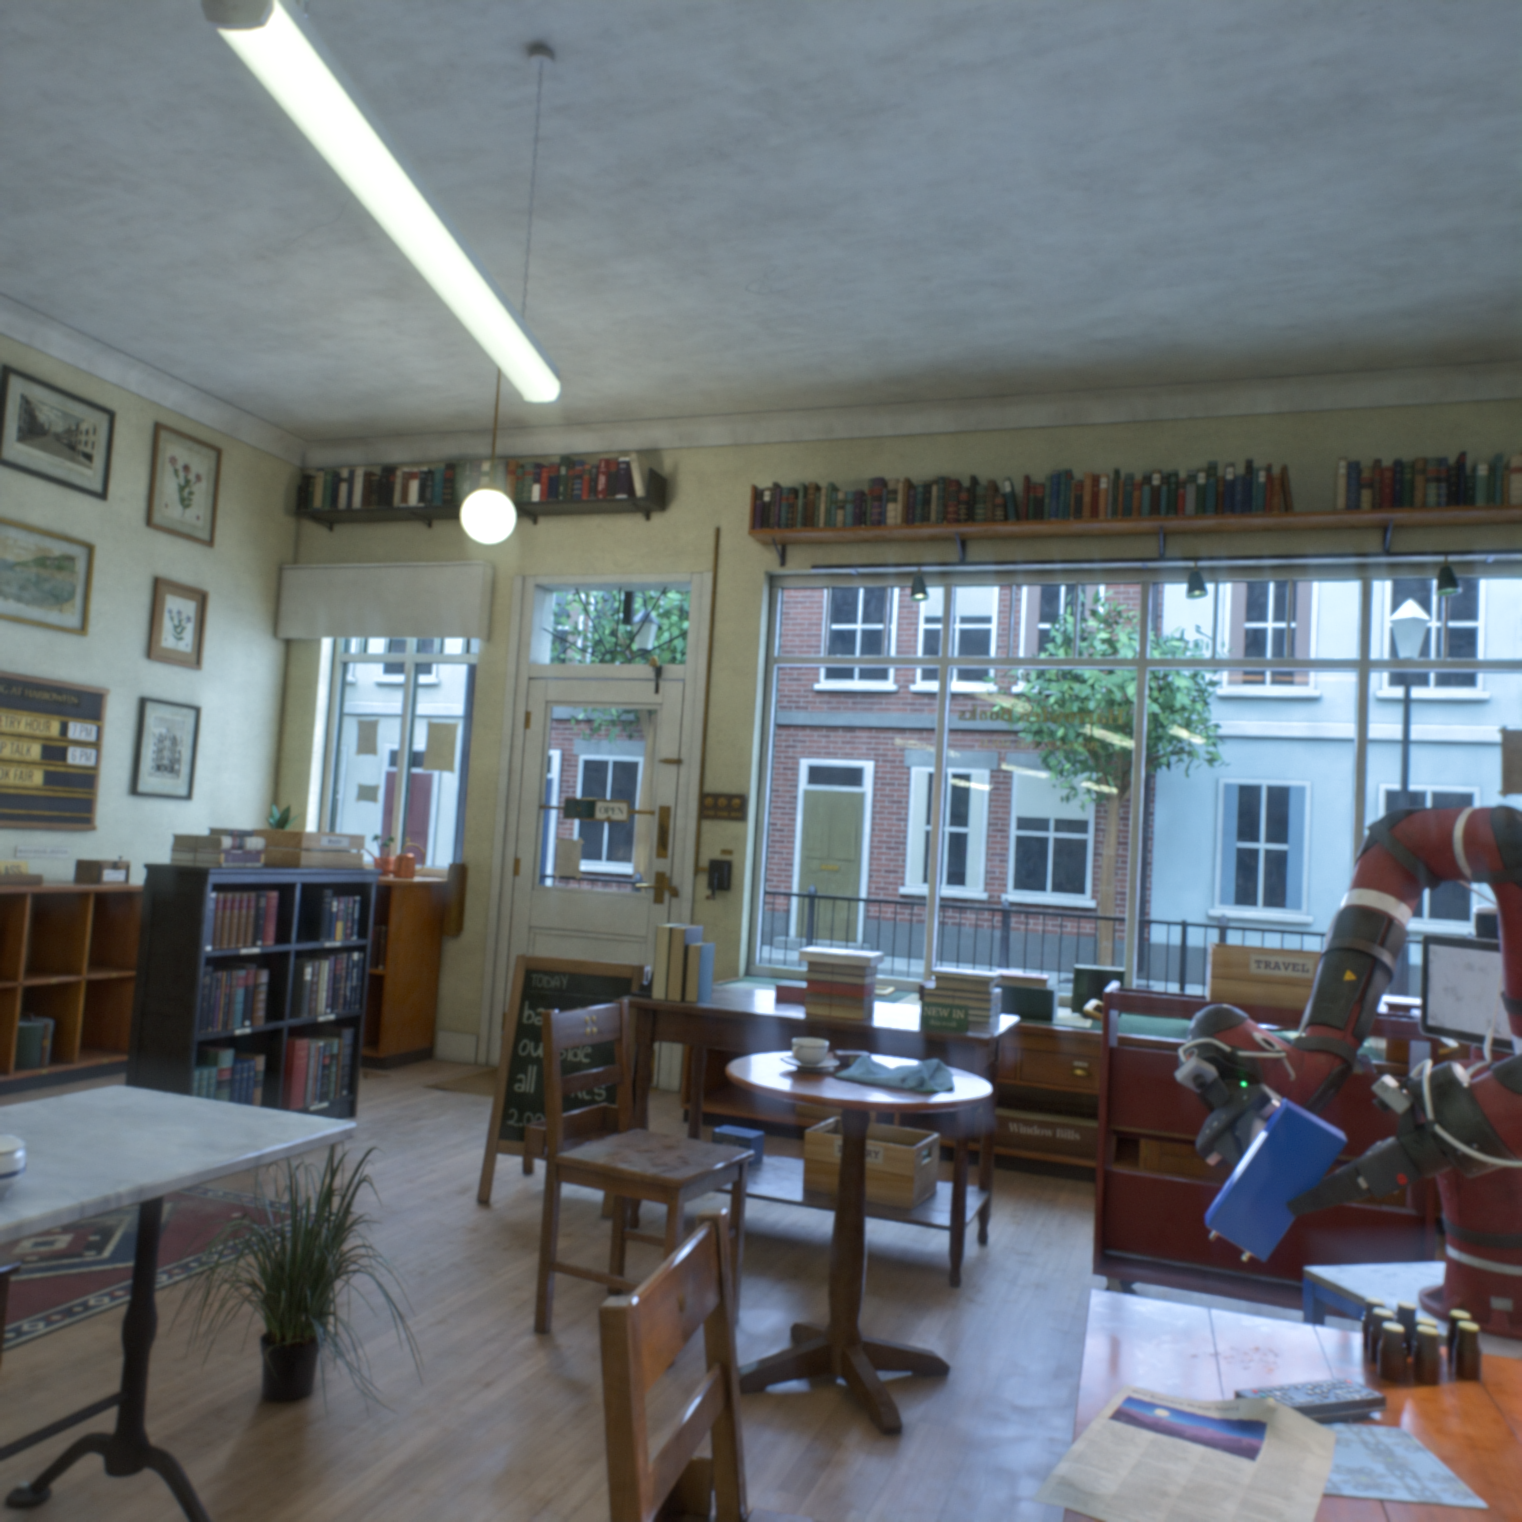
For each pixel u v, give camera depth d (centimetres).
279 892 517.0
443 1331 324.9
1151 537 595.1
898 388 610.9
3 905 566.2
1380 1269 208.9
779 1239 417.9
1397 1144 131.2
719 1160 332.7
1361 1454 122.7
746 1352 323.2
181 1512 234.6
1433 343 525.7
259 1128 231.6
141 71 389.7
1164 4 331.0
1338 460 552.1
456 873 701.8
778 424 660.7
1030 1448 280.4
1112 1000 372.4
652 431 685.5
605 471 675.6
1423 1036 344.1
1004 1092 596.3
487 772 709.1
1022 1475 267.9
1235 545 581.9
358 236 488.6
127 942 625.9
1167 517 571.0
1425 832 176.6
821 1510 248.6
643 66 370.4
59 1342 305.3
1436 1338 141.7
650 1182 315.3
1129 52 350.9
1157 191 421.0
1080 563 591.8
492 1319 334.8
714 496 674.8
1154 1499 111.3
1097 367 570.9
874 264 484.6
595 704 691.1
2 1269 226.8
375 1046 682.5
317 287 537.5
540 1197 449.3
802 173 423.0
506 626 712.6
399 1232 401.5
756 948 657.4
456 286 306.0
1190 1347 147.5
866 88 374.3
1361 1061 361.0
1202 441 590.7
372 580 732.2
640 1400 127.1
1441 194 413.3
